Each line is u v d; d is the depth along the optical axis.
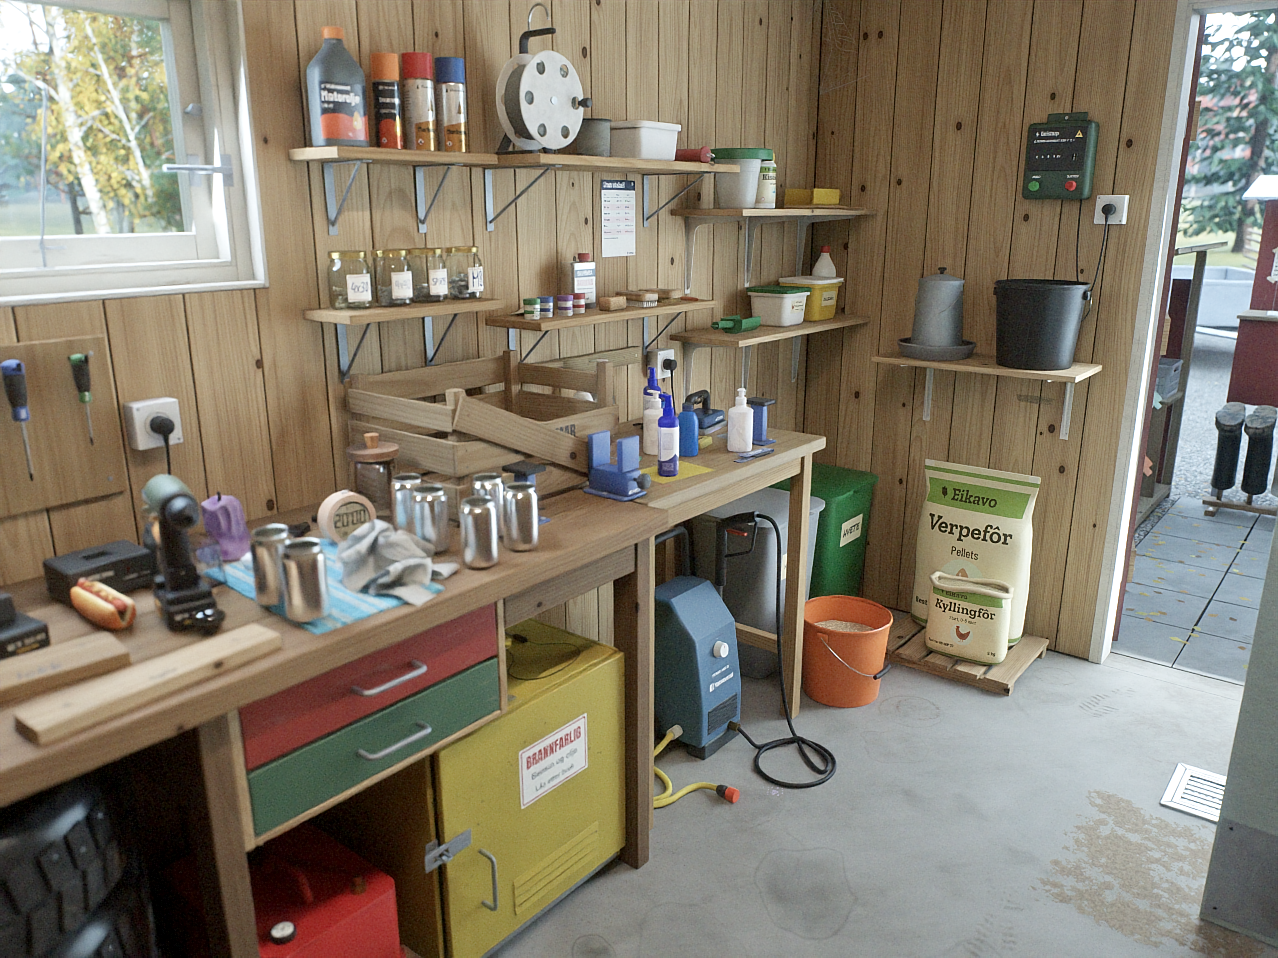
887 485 3.652
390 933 1.747
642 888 2.212
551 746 1.980
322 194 2.016
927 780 2.627
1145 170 2.888
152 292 1.776
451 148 2.125
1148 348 3.014
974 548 3.262
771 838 2.388
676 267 3.008
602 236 2.713
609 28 2.595
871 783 2.615
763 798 2.550
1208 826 2.419
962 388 3.389
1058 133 2.946
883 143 3.377
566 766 2.031
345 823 1.975
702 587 2.777
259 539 1.521
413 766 1.765
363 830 1.934
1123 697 3.066
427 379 2.253
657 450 2.522
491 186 2.365
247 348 1.946
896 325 3.492
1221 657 3.327
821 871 2.267
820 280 3.303
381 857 1.912
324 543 1.854
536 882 2.019
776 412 3.649
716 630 2.717
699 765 2.703
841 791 2.579
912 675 3.220
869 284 3.524
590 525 1.969
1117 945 2.029
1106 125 2.928
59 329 1.667
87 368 1.653
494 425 1.950
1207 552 4.346
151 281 1.811
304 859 1.811
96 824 1.263
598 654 2.108
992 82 3.107
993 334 3.281
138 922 1.389
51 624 1.502
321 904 1.693
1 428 1.608
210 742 1.343
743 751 2.773
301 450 2.084
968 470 3.297
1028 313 2.923
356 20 2.012
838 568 3.466
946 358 3.155
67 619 1.520
